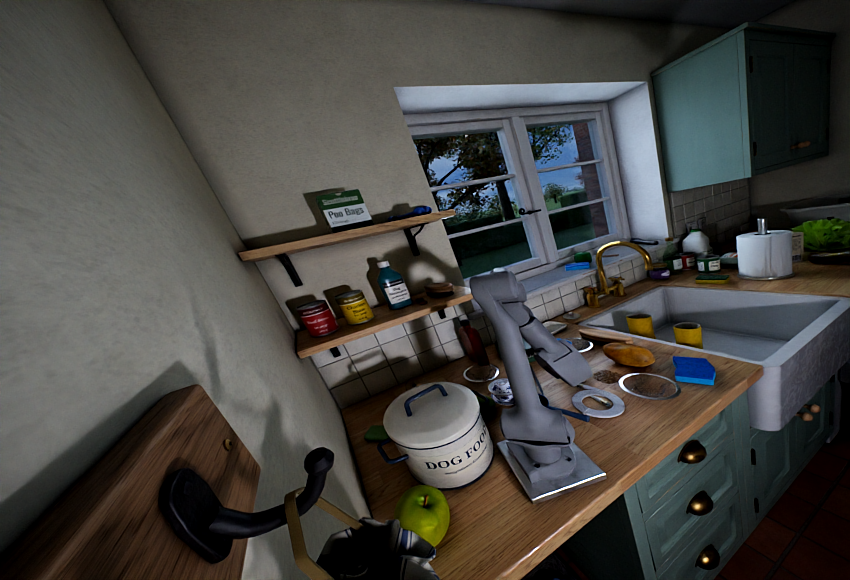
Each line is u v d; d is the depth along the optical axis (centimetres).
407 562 15.2
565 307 125.3
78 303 13.5
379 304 91.9
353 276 87.5
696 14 131.2
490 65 98.1
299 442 34.6
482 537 44.4
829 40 135.1
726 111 117.4
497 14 97.0
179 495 10.3
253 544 16.7
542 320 120.6
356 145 83.5
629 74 126.1
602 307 122.6
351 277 87.3
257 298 55.0
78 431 10.5
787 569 82.4
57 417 10.1
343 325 77.7
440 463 51.3
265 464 23.3
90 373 12.2
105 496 8.4
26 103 17.4
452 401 58.2
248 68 71.2
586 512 45.2
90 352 12.7
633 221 163.5
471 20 93.5
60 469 9.3
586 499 46.4
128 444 11.0
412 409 58.5
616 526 62.0
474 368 92.4
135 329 16.4
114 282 16.8
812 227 124.8
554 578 88.5
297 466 29.9
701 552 72.8
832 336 80.4
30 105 17.7
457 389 62.3
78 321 13.0
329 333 72.2
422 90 92.0
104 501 8.3
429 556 16.3
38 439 9.2
